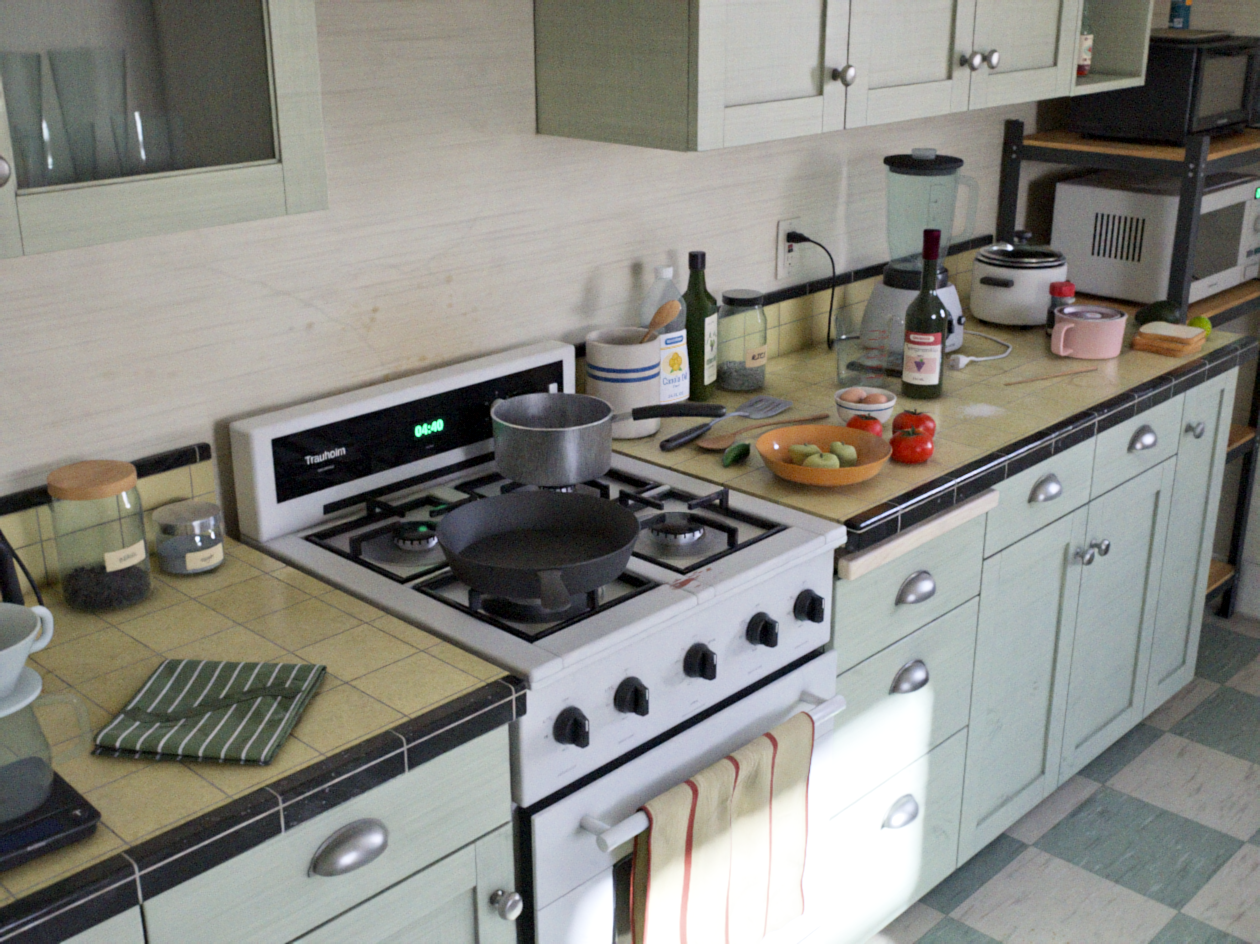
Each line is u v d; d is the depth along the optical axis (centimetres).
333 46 202.4
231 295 199.9
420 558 199.6
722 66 210.6
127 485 179.2
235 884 145.1
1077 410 257.9
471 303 231.6
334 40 202.3
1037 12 271.4
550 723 173.5
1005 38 265.5
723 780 188.8
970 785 262.0
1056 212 341.1
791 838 204.7
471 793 167.0
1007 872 282.4
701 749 194.7
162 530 189.5
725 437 241.0
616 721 182.6
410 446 216.5
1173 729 333.2
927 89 249.8
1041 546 260.0
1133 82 304.0
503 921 176.5
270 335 206.0
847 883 237.2
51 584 189.2
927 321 258.8
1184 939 263.4
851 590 216.7
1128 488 281.8
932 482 223.6
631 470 228.8
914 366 262.2
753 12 214.0
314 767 147.2
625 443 241.6
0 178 136.7
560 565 186.3
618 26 215.3
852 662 221.8
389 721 156.1
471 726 159.4
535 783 174.1
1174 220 322.2
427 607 182.2
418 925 167.0
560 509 197.7
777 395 266.7
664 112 213.3
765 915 204.0
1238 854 287.7
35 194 142.7
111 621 179.1
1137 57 305.6
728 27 210.8
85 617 180.2
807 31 224.0
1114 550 285.9
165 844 134.7
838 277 299.6
